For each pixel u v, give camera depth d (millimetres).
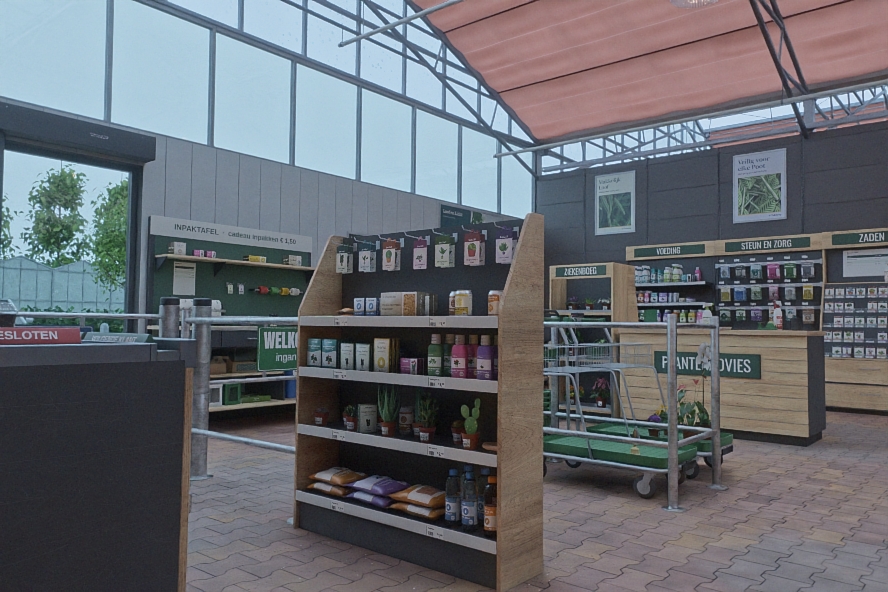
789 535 3092
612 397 5072
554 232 10740
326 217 7570
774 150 8715
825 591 2443
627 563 2687
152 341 1461
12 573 1184
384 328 3128
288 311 7084
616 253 10051
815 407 5604
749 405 5675
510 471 2424
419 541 2634
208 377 4115
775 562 2732
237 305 6620
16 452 1190
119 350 1328
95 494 1289
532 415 2543
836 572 2636
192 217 6332
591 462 3857
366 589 2391
